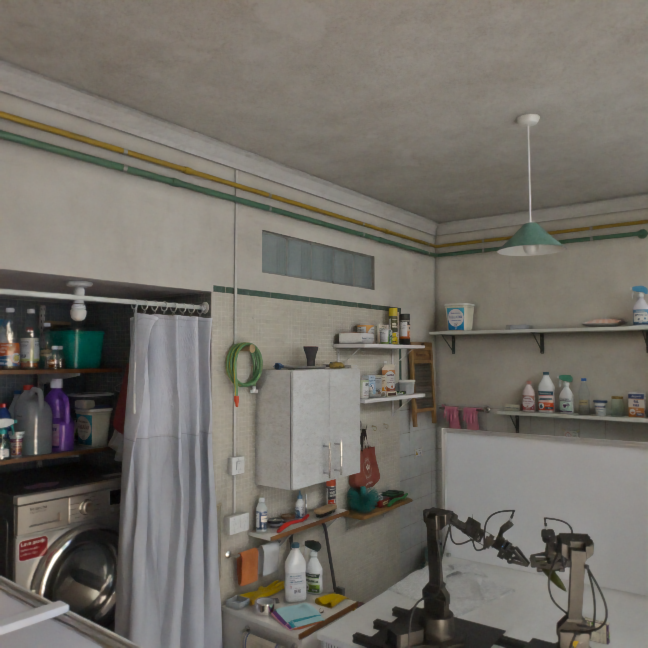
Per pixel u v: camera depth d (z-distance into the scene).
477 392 4.171
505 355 4.061
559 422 3.828
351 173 3.156
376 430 3.722
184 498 2.541
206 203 2.689
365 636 2.206
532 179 3.255
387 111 2.350
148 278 2.433
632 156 2.867
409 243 4.121
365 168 3.071
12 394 2.989
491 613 2.468
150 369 2.495
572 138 2.634
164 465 2.478
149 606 2.362
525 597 2.630
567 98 2.222
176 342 2.478
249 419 2.859
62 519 2.517
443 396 4.326
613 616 2.426
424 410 4.097
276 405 2.812
